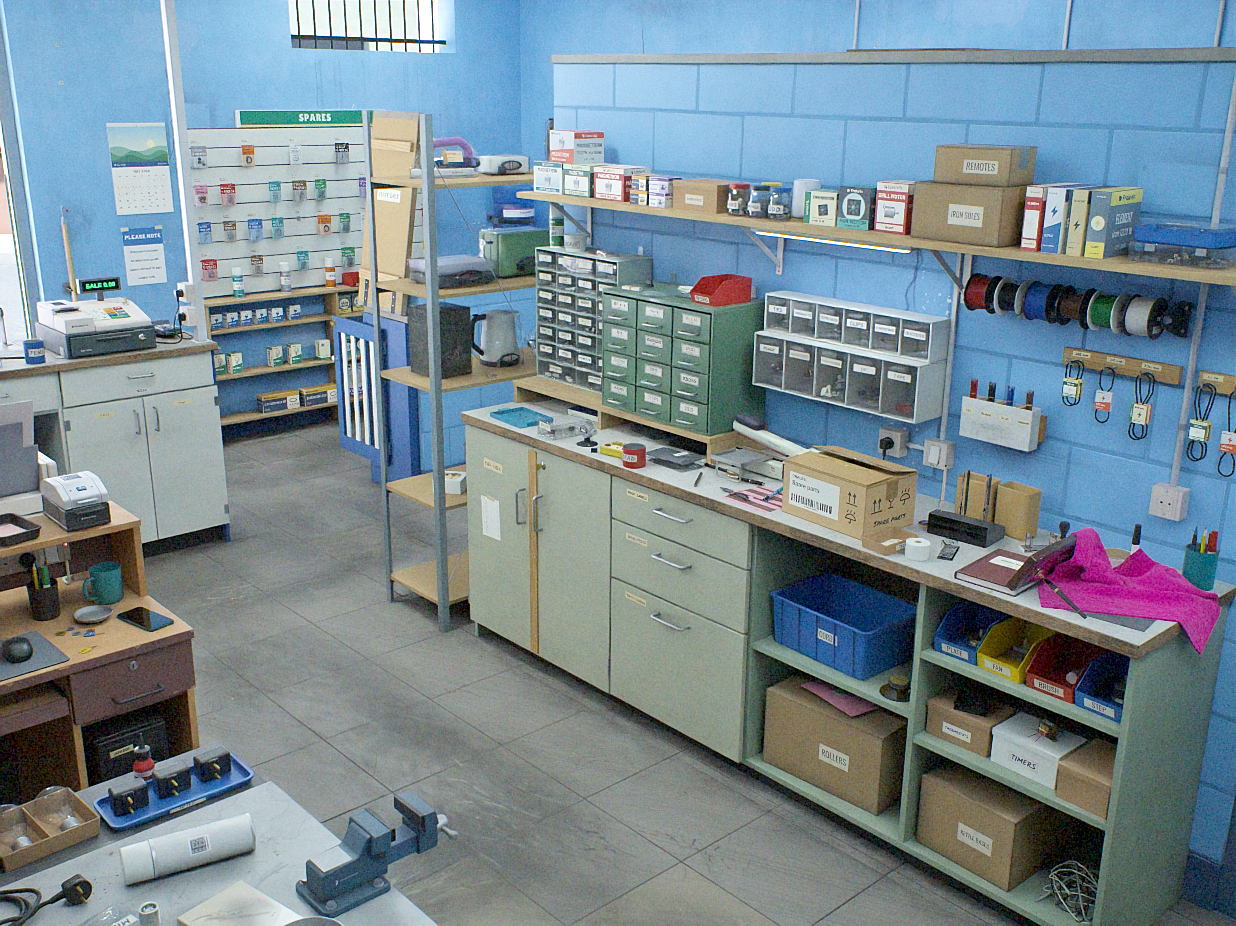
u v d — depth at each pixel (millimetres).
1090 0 5142
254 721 4034
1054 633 3006
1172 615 2779
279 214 7020
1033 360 3245
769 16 6377
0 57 5974
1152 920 3123
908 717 3185
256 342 7126
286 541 5581
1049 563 2857
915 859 3326
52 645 2985
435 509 4550
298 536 5643
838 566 3772
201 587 5075
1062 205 2873
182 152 5036
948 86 3273
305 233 7155
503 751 3871
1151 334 2887
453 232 7867
